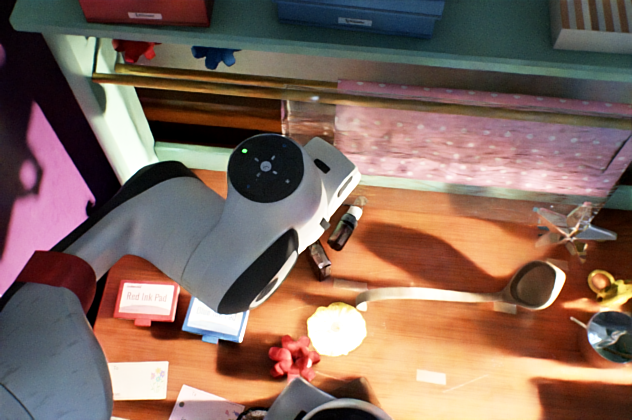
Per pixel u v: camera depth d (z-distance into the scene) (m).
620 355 0.990
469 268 1.111
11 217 0.898
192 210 0.642
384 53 0.690
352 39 0.694
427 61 0.693
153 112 1.193
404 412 1.005
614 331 1.009
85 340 0.499
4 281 0.896
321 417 0.433
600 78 0.685
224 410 1.006
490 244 1.131
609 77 0.682
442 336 1.058
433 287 1.096
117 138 0.979
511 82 1.053
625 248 1.125
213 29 0.702
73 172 1.084
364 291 1.043
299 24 0.703
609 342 1.001
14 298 0.524
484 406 1.008
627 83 1.024
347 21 0.688
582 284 1.096
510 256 1.120
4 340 0.482
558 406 1.007
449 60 0.688
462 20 0.705
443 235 1.139
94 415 0.476
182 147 1.155
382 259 1.120
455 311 1.077
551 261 1.115
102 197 1.222
